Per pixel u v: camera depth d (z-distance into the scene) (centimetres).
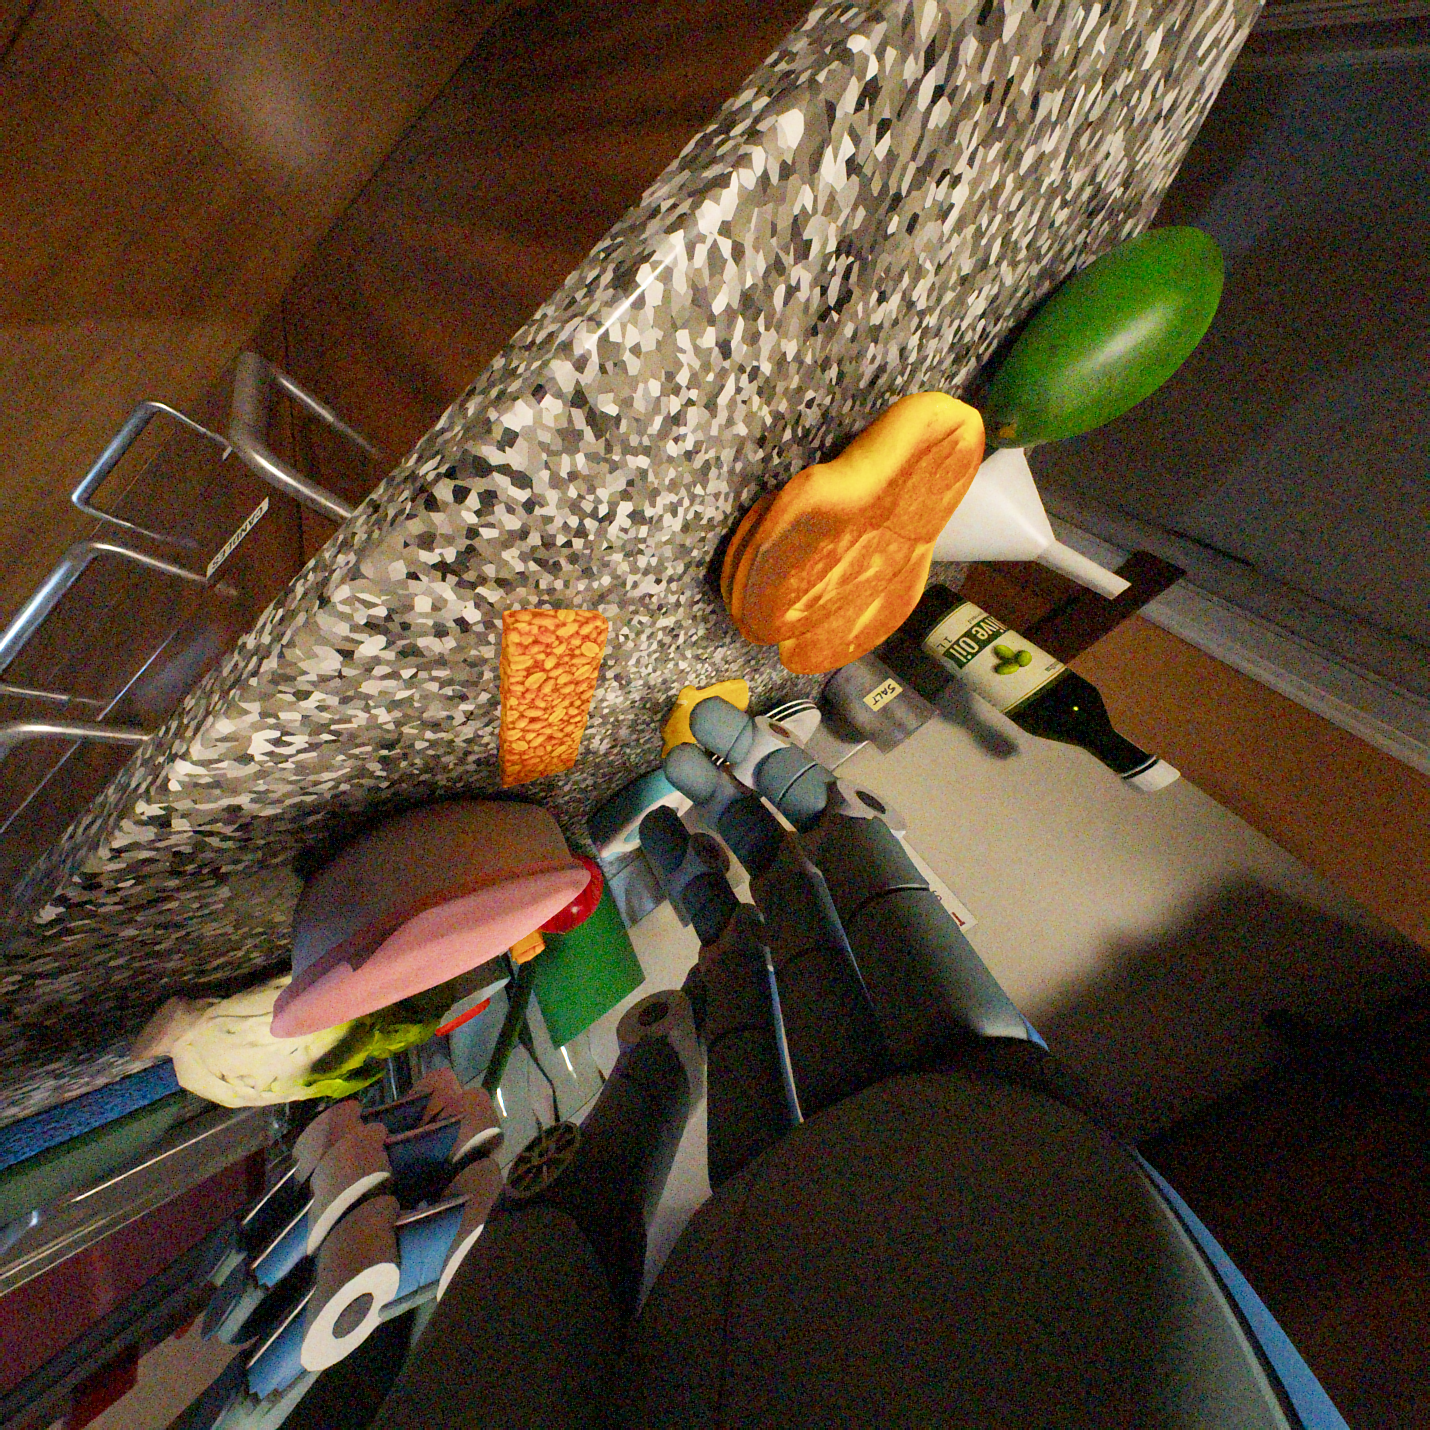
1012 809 43.3
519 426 10.3
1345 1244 22.8
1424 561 39.4
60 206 41.5
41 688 28.7
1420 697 35.5
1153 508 49.9
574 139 20.6
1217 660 42.5
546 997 37.9
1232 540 45.9
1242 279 53.6
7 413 48.2
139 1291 66.0
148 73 39.4
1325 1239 23.4
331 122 46.2
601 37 24.4
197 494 32.8
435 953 20.0
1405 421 43.0
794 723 43.4
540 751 20.0
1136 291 14.8
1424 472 41.3
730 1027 11.2
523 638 13.9
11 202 40.2
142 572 32.4
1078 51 11.1
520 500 11.7
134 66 38.8
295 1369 11.4
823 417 15.8
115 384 50.8
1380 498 42.0
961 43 9.6
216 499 29.4
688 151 10.3
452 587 12.5
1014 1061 5.5
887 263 12.6
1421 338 44.5
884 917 8.1
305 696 12.4
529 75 29.2
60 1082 20.1
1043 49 10.6
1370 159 51.7
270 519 22.5
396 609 12.0
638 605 17.9
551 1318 5.9
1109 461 53.6
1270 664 39.6
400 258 28.5
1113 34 11.3
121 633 28.9
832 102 9.0
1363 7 55.5
